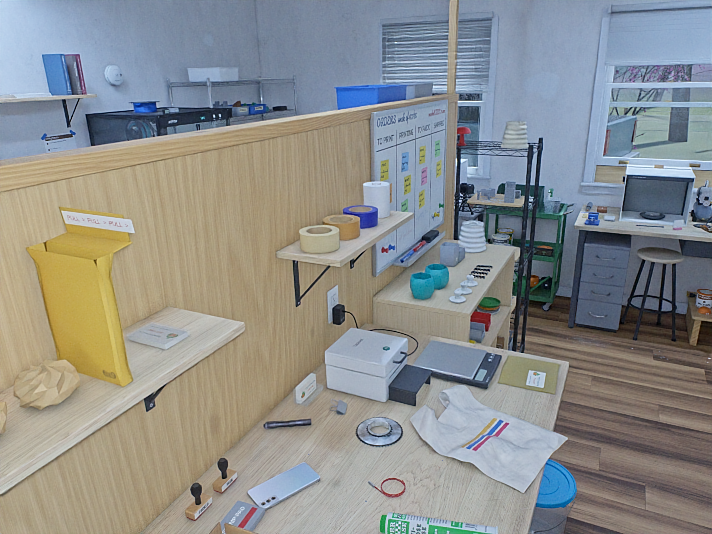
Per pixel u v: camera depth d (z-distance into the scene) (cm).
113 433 106.4
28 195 85.1
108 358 84.6
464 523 110.1
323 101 497.7
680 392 319.5
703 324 402.2
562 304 441.3
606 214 395.4
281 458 137.7
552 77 408.5
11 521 89.6
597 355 362.4
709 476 254.1
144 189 105.5
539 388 164.7
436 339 196.6
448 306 204.3
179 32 420.5
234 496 125.7
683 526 226.9
